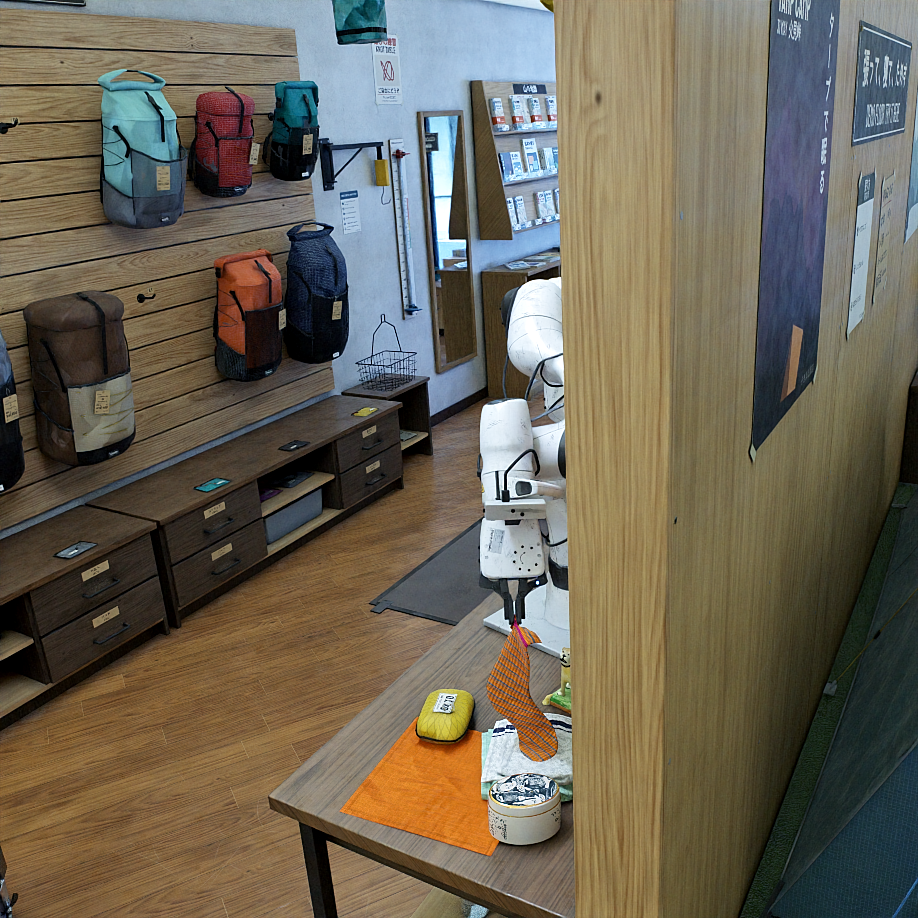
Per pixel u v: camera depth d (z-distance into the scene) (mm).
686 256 840
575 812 1069
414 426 5179
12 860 2379
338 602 3618
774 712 1593
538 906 1234
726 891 1431
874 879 1390
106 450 3294
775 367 1223
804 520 1600
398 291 5199
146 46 3498
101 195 3380
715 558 1079
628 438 872
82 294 3113
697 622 1045
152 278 3674
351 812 1429
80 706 3039
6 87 3039
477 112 5594
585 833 1072
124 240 3533
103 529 3264
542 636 1863
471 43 5518
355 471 4324
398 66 4922
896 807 1332
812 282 1375
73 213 3325
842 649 2297
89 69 3300
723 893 1411
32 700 3021
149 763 2734
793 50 1093
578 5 761
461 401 5951
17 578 2925
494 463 1447
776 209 1115
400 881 2240
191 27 3671
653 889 1045
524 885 1270
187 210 3782
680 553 947
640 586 919
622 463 884
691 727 1087
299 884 2250
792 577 1568
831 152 1392
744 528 1193
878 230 1973
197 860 2346
